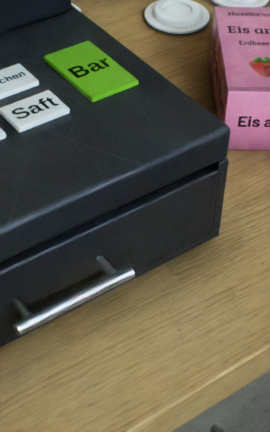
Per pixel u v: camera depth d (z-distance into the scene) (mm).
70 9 880
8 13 826
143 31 1111
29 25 855
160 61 1061
